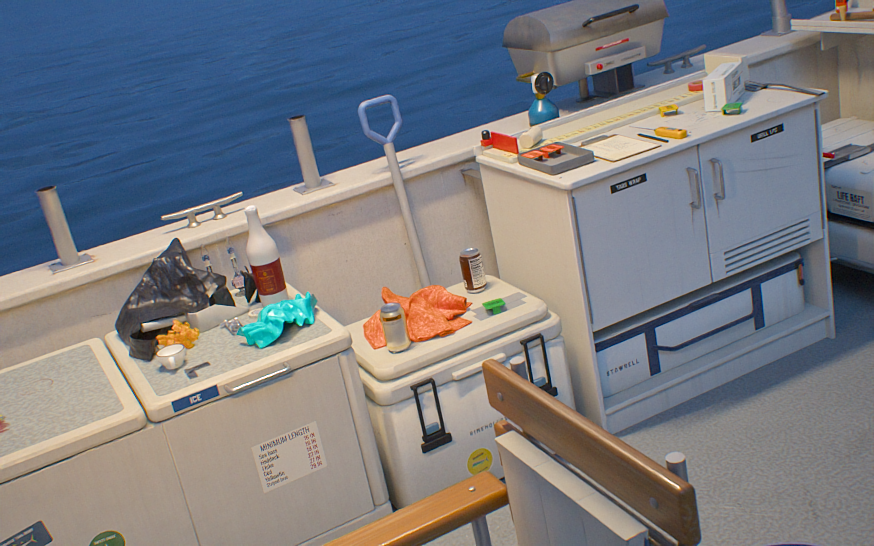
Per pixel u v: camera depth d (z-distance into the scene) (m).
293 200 3.219
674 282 3.051
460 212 3.470
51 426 2.435
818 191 3.213
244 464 2.571
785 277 3.304
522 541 1.499
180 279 2.864
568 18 3.383
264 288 2.811
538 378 2.933
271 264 2.791
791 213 3.186
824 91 3.093
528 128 3.267
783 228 3.188
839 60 4.026
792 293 3.333
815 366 3.248
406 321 2.812
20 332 2.947
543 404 1.360
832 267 3.877
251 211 2.757
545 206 2.937
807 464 2.793
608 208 2.887
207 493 2.546
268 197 3.307
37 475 2.357
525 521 1.456
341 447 2.678
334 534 2.729
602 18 3.345
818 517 2.587
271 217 3.154
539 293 3.142
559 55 3.357
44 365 2.794
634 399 3.085
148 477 2.471
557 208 2.880
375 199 3.324
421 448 2.799
